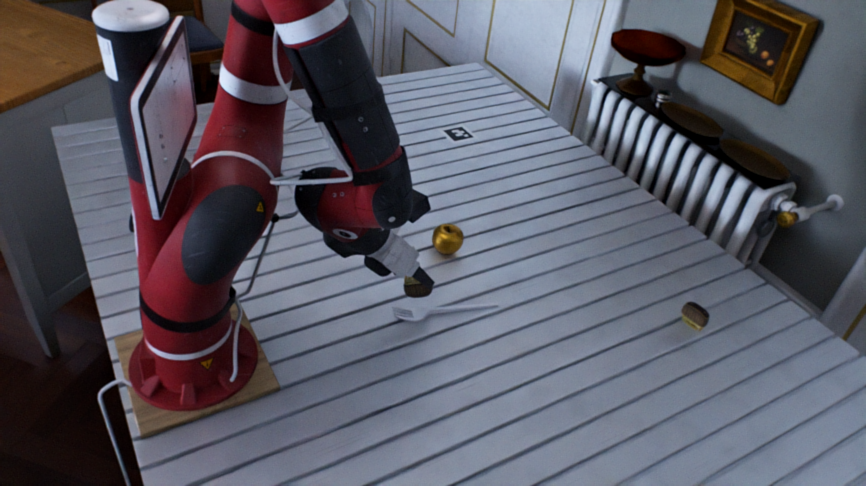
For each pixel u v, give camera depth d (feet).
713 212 5.749
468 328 4.242
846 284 5.409
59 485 6.187
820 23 5.229
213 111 3.438
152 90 2.527
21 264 6.464
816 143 5.482
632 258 4.963
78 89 6.359
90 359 7.342
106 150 5.419
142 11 2.528
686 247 5.136
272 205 3.230
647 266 4.905
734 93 6.046
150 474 3.268
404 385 3.840
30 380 7.055
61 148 5.408
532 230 5.117
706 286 4.790
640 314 4.495
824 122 5.384
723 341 4.368
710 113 6.323
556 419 3.754
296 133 5.906
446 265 4.701
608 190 5.660
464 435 3.614
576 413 3.800
